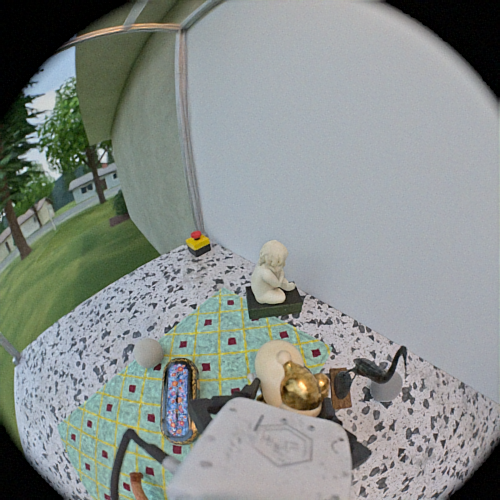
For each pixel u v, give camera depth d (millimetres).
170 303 452
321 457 60
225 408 103
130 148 1417
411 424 162
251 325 391
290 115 251
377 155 195
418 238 207
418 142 135
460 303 170
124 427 184
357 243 301
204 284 510
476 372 132
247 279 522
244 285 502
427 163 142
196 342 356
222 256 624
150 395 251
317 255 386
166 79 485
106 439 149
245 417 95
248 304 392
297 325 389
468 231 129
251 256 573
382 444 155
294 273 469
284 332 373
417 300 245
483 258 115
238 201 486
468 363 156
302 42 124
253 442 72
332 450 66
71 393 197
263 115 285
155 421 212
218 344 353
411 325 271
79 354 288
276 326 386
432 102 76
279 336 366
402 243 233
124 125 1306
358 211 270
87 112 953
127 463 125
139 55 449
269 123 290
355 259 320
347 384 233
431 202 166
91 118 1191
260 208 440
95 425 163
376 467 121
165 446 177
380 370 157
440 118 83
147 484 103
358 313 370
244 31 142
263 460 57
